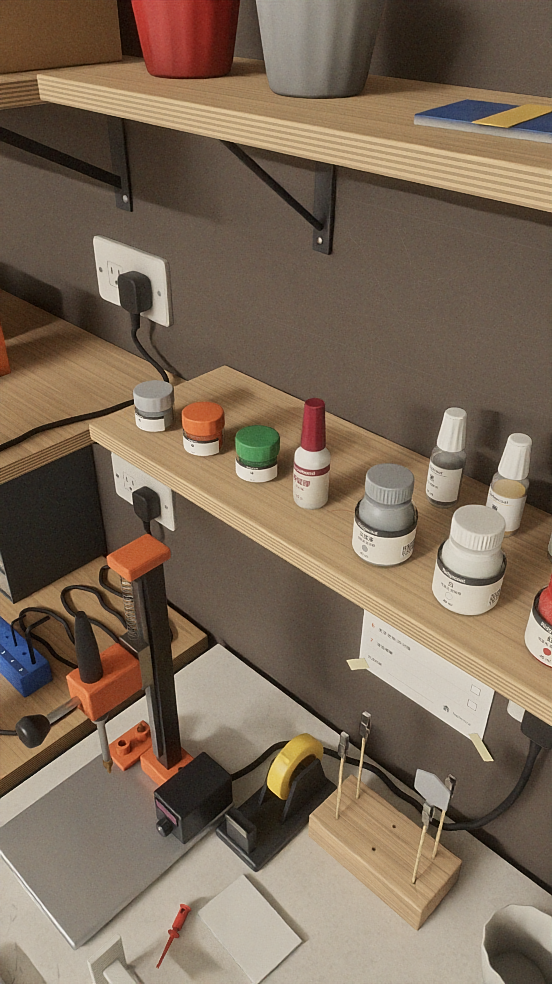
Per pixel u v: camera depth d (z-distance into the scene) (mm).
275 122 399
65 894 731
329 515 574
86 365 863
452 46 487
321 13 417
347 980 687
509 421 572
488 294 541
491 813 734
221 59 508
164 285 785
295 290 669
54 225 894
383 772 858
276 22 428
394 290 596
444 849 748
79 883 739
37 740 639
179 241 750
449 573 474
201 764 793
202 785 774
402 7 499
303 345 690
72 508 1077
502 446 586
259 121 406
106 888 736
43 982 684
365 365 648
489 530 457
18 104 576
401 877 725
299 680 932
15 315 976
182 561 1013
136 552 652
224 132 427
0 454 713
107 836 778
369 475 504
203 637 1023
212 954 704
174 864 772
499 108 398
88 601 1077
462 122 372
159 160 722
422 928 723
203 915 727
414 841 754
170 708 768
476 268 539
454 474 561
